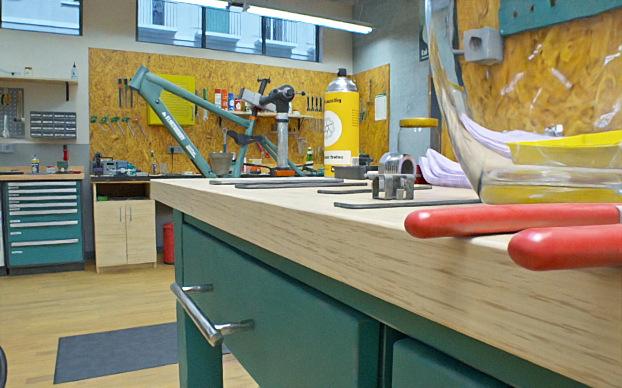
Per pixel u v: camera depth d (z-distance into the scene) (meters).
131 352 2.072
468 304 0.124
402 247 0.150
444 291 0.132
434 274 0.136
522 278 0.108
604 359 0.089
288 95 1.907
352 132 0.766
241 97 2.128
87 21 4.050
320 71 5.290
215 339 0.336
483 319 0.119
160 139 4.461
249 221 0.284
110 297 2.971
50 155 3.986
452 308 0.130
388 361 0.243
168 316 2.616
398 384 0.199
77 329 2.358
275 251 0.248
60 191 3.549
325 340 0.260
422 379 0.185
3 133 3.749
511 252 0.082
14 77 3.633
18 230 3.444
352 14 5.453
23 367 1.873
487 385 0.158
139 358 2.008
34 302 2.808
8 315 2.539
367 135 5.247
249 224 0.284
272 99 1.993
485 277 0.118
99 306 2.769
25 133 3.872
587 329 0.093
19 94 3.779
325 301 0.264
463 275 0.125
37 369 1.861
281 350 0.319
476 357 0.164
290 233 0.229
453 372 0.170
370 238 0.166
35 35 3.849
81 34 4.103
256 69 4.903
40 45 3.876
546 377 0.138
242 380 1.829
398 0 4.656
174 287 0.467
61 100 3.997
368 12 5.151
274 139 5.066
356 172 0.652
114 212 3.655
